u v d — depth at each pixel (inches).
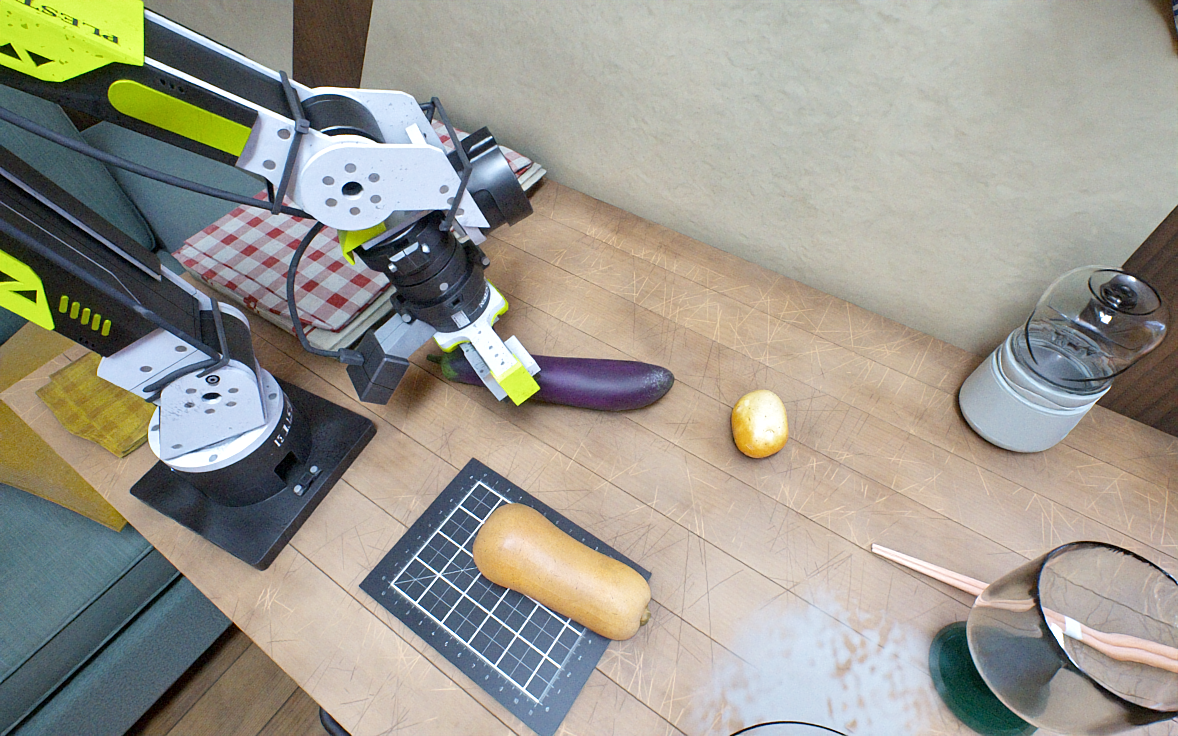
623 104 24.91
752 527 19.18
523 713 16.04
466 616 17.57
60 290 12.55
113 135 49.52
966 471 20.25
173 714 44.60
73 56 9.86
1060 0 15.17
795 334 24.03
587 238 27.76
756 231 25.36
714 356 23.42
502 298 18.62
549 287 25.88
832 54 19.05
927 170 19.76
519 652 16.96
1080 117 16.52
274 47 36.88
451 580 18.22
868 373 22.80
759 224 25.03
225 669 46.40
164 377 15.09
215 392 16.09
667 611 17.67
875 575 18.20
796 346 23.66
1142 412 21.00
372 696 16.45
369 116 14.43
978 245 20.44
